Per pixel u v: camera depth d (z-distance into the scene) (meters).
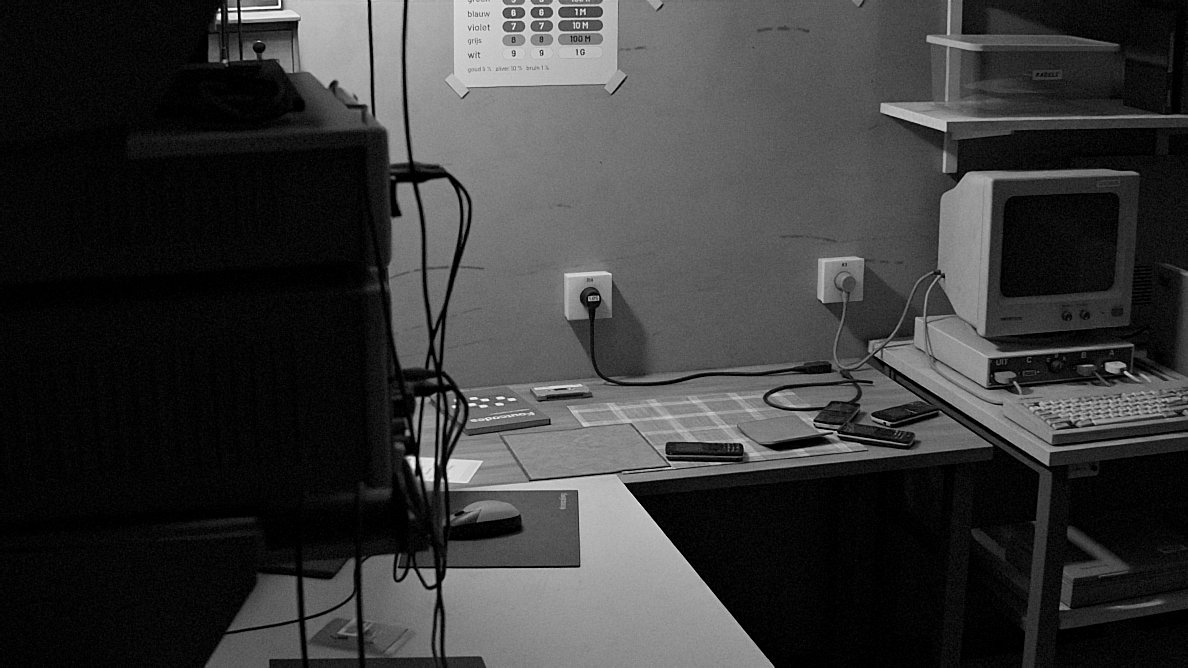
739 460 2.604
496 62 2.882
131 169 0.856
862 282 3.133
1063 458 2.543
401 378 0.891
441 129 2.888
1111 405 2.666
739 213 3.072
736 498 3.221
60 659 0.885
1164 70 2.956
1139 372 2.964
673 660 1.880
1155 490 3.485
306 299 0.887
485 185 2.935
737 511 3.229
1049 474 2.577
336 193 0.889
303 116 0.874
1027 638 2.675
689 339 3.110
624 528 2.286
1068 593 2.683
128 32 0.811
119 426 0.876
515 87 2.903
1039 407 2.660
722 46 2.981
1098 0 3.154
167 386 0.879
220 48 2.566
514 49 2.884
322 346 0.896
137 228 0.865
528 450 2.664
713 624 1.976
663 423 2.800
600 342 3.066
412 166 0.947
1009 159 3.189
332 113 0.885
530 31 2.883
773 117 3.041
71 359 0.861
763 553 3.268
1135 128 3.247
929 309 3.226
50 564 0.870
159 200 0.865
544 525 2.289
